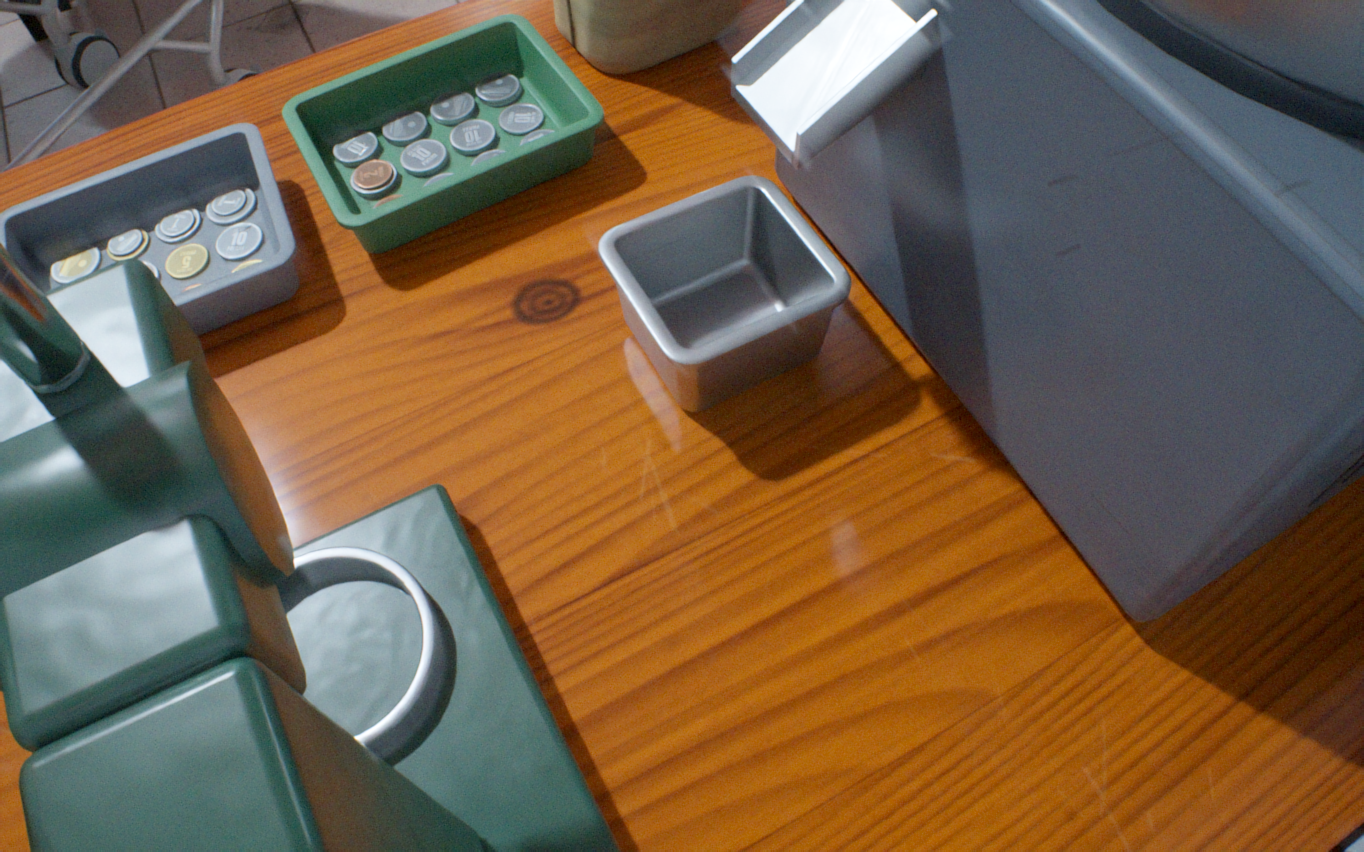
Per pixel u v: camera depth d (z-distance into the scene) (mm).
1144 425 299
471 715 324
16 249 436
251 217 470
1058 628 362
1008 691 349
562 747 319
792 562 377
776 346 395
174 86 1754
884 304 425
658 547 381
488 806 308
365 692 327
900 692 350
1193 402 274
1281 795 326
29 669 150
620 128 506
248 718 147
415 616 342
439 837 233
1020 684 350
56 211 447
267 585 183
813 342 409
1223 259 241
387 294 448
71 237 460
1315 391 231
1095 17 256
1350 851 315
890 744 340
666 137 502
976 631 361
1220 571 339
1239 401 256
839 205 422
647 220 403
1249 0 221
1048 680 351
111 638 153
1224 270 242
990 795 329
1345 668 350
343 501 391
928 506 389
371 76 487
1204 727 340
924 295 390
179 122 516
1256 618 362
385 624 340
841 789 331
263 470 210
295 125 465
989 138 309
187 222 464
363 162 487
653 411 413
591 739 341
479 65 517
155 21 1868
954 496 392
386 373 424
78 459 163
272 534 189
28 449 166
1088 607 366
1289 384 238
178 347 196
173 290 446
